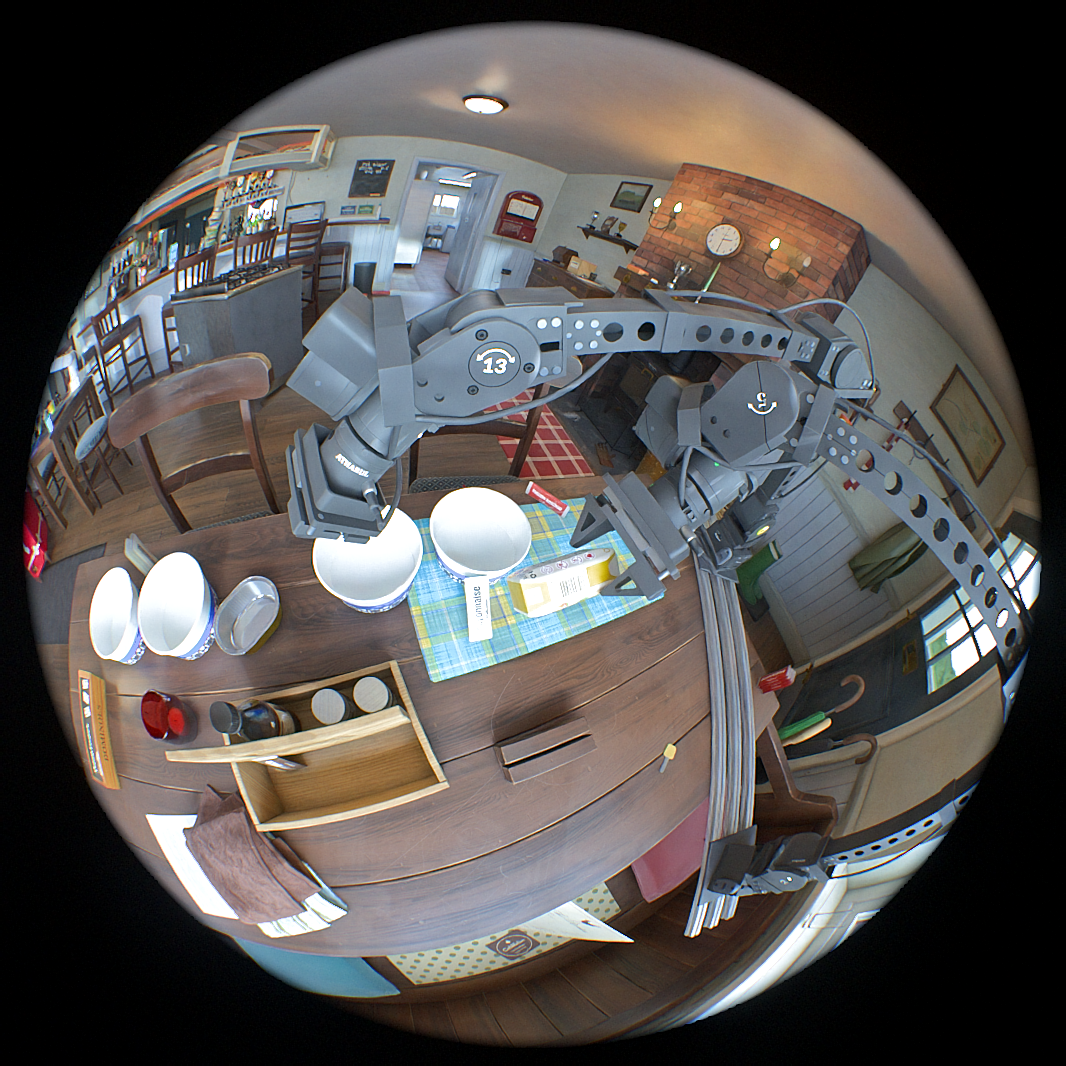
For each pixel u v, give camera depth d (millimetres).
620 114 573
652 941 226
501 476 998
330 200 1660
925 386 559
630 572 242
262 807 149
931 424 597
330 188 1502
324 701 232
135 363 800
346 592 379
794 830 359
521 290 165
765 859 188
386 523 211
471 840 253
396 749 292
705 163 807
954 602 474
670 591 588
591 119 738
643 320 176
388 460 217
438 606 424
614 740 386
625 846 284
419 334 172
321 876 149
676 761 384
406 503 506
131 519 673
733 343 196
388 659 360
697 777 372
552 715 386
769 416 162
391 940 112
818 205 444
